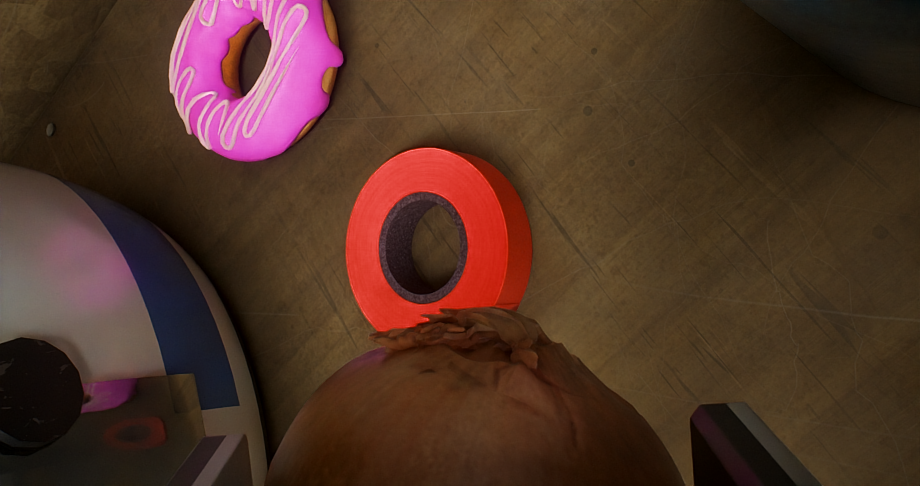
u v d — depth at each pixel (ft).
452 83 1.287
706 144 1.054
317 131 1.438
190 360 1.242
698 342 1.030
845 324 0.942
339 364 1.345
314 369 1.373
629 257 1.092
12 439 0.960
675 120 1.080
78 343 1.106
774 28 1.025
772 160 1.007
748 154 1.024
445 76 1.297
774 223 0.997
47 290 1.127
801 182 0.986
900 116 0.937
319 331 1.377
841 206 0.959
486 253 1.142
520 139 1.206
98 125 1.804
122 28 1.799
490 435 0.437
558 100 1.179
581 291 1.124
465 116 1.266
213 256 1.547
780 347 0.977
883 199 0.937
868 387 0.923
